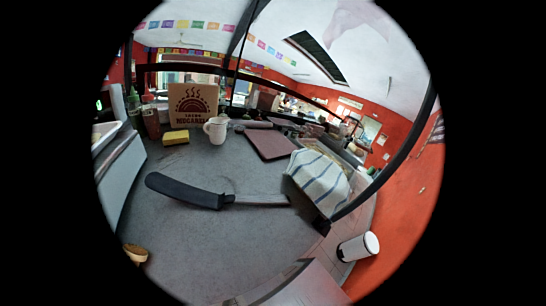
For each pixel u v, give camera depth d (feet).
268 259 0.338
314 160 1.004
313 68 8.984
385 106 6.700
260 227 0.498
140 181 0.366
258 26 4.063
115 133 0.196
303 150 1.080
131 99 0.403
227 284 0.183
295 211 0.652
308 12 2.070
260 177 0.872
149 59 4.921
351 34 2.202
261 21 3.497
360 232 2.749
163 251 0.176
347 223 3.255
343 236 2.669
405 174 2.760
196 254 0.253
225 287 0.168
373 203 4.635
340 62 5.252
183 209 0.415
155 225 0.249
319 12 1.847
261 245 0.402
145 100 0.500
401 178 3.008
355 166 2.288
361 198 0.353
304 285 0.411
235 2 1.924
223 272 0.228
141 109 0.506
